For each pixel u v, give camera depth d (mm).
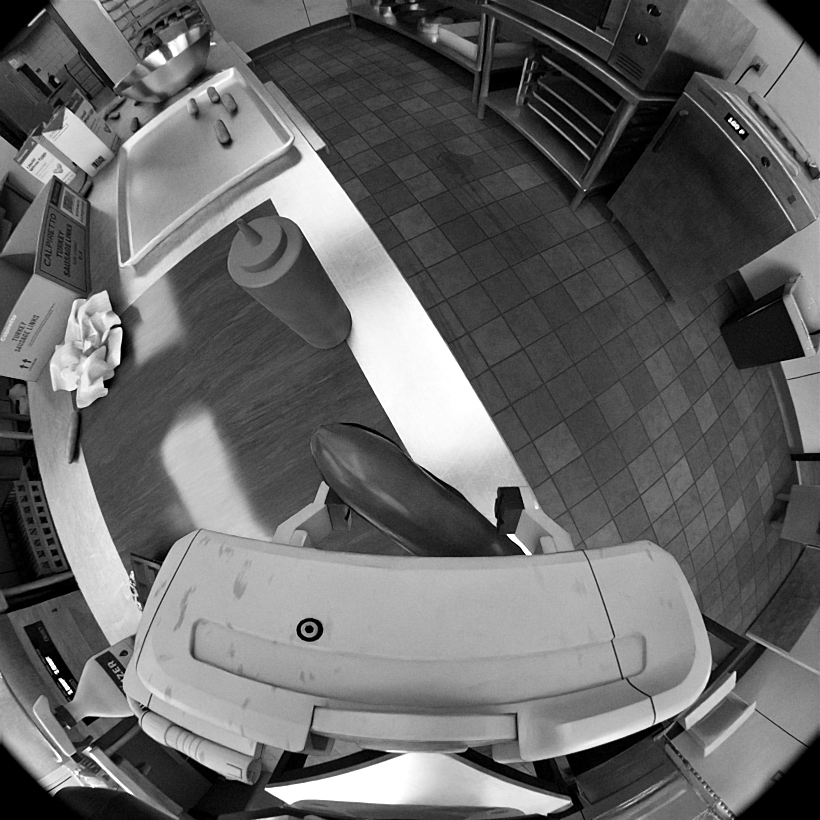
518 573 99
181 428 344
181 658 64
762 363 970
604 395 1202
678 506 1122
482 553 138
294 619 84
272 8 1183
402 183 1360
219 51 480
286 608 87
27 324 285
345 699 64
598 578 92
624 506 1144
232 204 380
